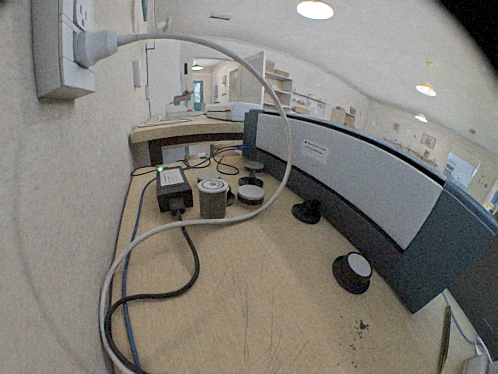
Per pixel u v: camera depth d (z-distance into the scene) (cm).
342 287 14.6
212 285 15.5
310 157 23.1
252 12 80.1
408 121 208.3
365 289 13.6
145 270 16.5
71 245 10.4
